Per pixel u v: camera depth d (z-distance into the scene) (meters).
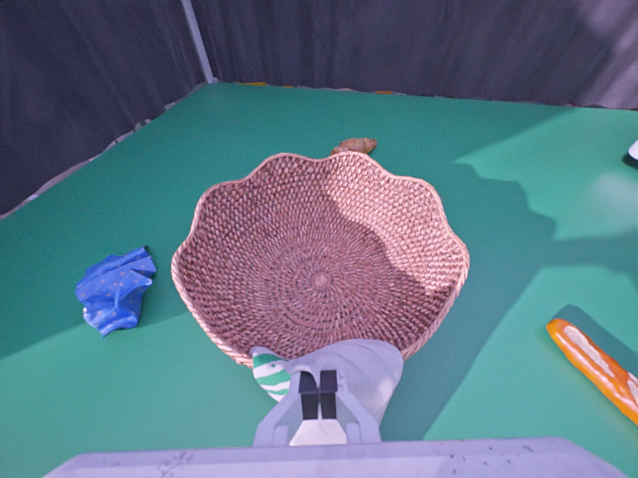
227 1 0.840
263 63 0.975
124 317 0.354
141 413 0.284
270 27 0.872
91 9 0.606
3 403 0.291
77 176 0.596
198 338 0.339
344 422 0.119
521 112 0.810
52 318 0.360
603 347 0.326
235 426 0.275
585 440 0.264
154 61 0.797
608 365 0.289
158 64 0.810
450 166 0.608
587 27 0.711
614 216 0.487
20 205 1.759
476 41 0.783
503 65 0.818
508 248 0.437
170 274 0.408
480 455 0.084
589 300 0.370
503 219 0.485
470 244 0.444
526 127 0.740
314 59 0.901
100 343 0.336
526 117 0.785
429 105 0.856
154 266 0.407
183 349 0.330
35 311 0.367
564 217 0.487
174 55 0.864
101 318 0.336
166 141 0.706
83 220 0.495
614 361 0.292
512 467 0.081
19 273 0.412
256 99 0.908
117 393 0.297
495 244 0.443
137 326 0.351
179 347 0.331
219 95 0.938
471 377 0.304
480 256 0.426
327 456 0.087
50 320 0.358
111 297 0.366
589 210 0.499
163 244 0.451
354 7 0.790
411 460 0.084
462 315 0.357
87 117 0.631
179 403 0.290
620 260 0.418
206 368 0.314
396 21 0.793
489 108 0.834
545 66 0.791
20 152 0.530
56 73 0.559
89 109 0.637
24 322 0.356
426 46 0.814
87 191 0.557
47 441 0.268
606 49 0.735
